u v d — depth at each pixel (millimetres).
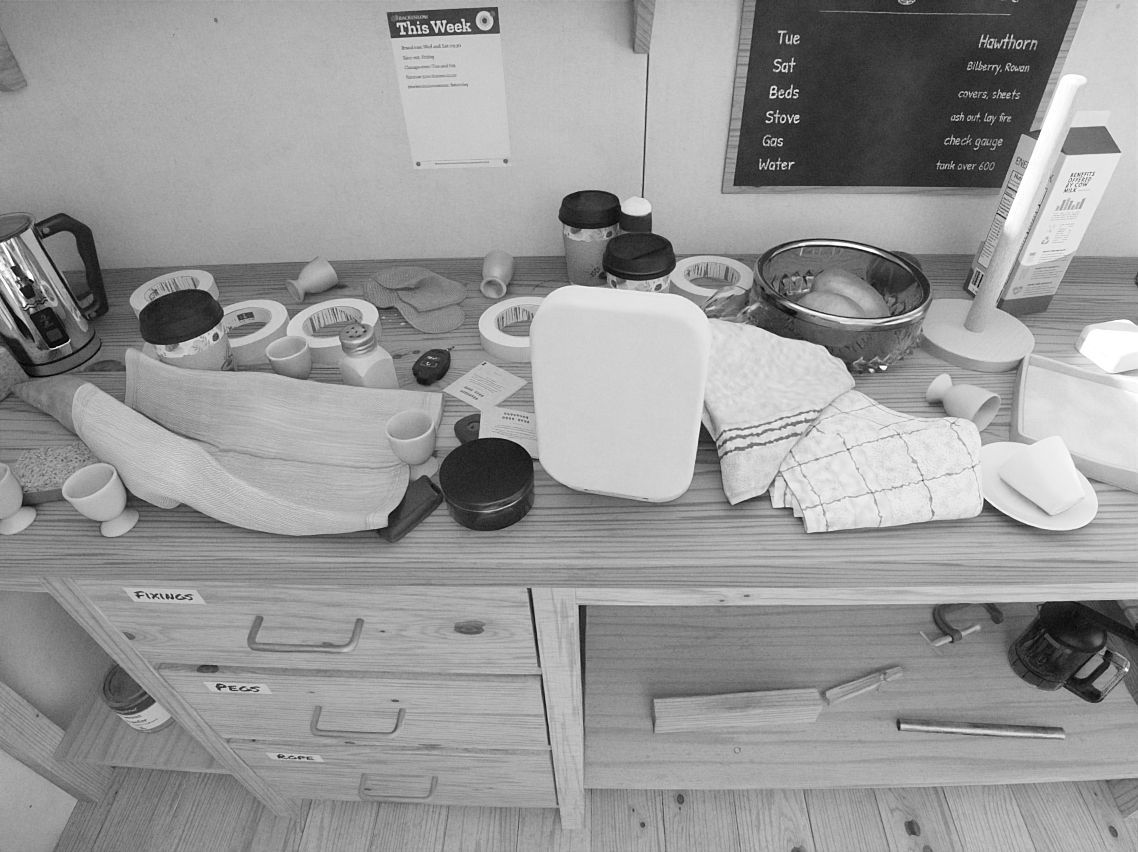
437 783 1063
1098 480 637
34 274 768
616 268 749
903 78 842
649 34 776
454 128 915
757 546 593
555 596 676
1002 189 826
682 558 586
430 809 1238
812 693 1138
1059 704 1157
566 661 768
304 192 984
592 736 1157
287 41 842
